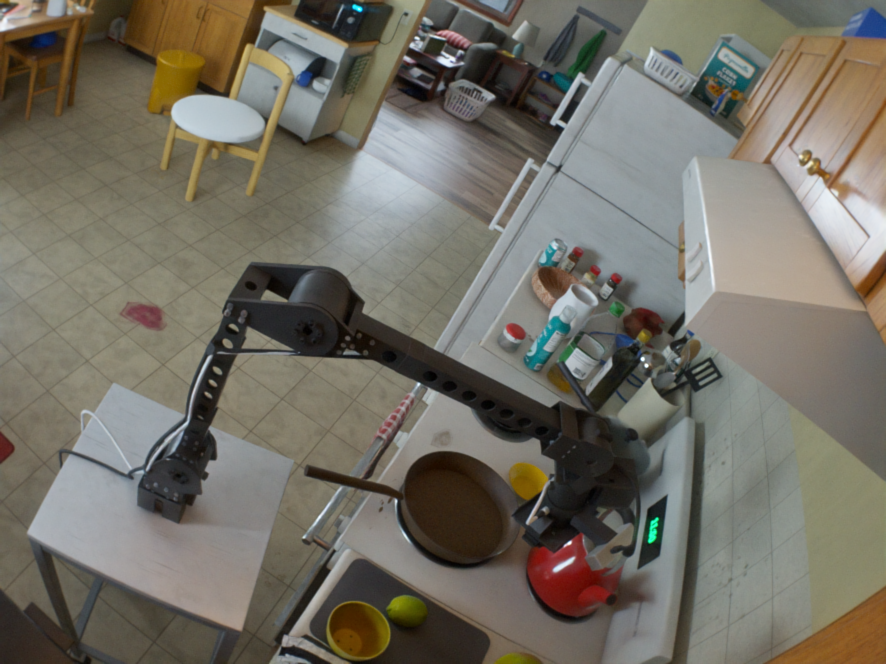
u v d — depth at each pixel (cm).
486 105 618.8
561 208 223.1
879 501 70.8
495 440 140.9
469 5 708.9
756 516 103.6
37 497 159.0
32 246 231.2
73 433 182.9
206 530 96.6
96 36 409.5
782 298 57.8
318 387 254.9
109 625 143.2
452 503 119.5
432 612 100.2
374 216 378.6
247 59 308.7
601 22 663.6
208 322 252.5
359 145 441.9
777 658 37.4
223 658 96.7
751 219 81.4
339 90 393.9
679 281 219.5
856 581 65.5
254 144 383.6
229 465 108.7
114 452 98.0
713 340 62.8
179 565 89.2
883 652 25.6
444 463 124.4
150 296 246.8
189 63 348.6
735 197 91.8
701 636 94.1
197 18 373.4
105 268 245.0
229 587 90.8
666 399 167.3
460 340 267.2
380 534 108.7
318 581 117.2
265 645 163.9
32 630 40.9
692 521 128.1
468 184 479.8
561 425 75.7
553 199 222.5
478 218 440.1
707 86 232.1
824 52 106.8
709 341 63.1
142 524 91.1
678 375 179.4
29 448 169.0
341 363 271.6
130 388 209.0
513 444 142.5
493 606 106.7
